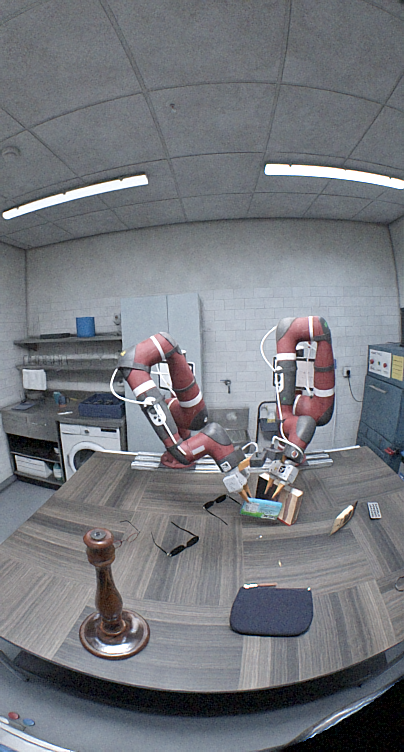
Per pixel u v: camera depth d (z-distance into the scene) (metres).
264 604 0.426
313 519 0.741
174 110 0.932
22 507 2.232
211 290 2.537
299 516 0.789
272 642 0.294
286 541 0.678
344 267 2.080
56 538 0.844
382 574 0.320
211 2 0.336
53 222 2.383
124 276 2.795
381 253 1.901
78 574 0.661
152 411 0.943
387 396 1.533
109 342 2.887
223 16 0.391
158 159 1.444
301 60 0.490
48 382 3.155
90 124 1.076
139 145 1.287
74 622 0.458
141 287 2.747
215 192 1.867
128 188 1.826
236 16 0.376
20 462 2.711
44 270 3.087
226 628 0.392
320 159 1.167
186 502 1.057
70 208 2.112
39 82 0.737
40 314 3.134
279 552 0.636
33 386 2.786
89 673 0.282
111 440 2.311
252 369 2.455
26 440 2.946
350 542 0.537
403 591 0.196
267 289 2.366
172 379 1.106
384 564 0.352
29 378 2.800
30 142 1.158
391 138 0.680
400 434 1.317
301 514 0.797
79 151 1.312
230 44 0.523
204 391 2.612
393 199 1.306
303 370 1.143
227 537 0.785
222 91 0.806
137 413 2.272
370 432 1.737
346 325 2.115
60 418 2.393
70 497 1.142
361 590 0.316
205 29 0.471
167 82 0.788
